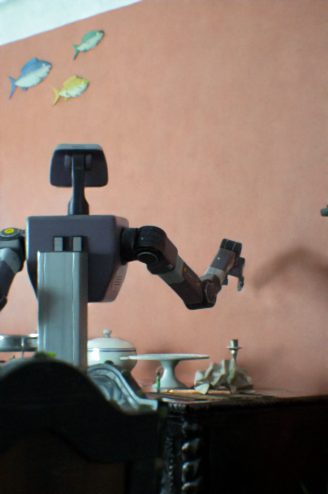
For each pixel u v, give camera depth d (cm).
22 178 610.6
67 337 379.1
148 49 531.0
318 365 445.9
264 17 473.0
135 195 536.1
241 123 482.1
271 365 465.5
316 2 450.9
